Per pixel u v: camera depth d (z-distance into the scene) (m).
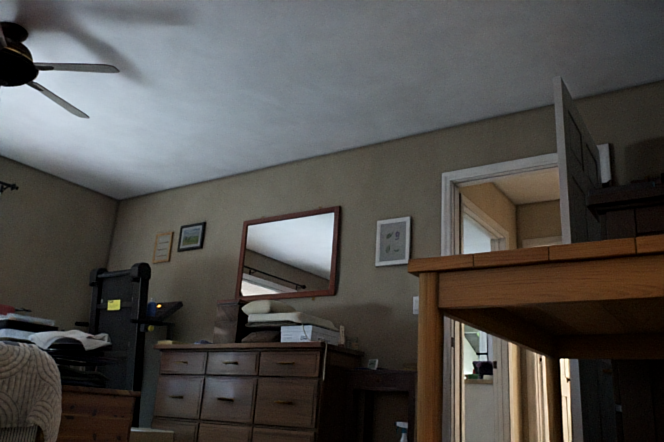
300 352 3.779
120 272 4.823
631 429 1.532
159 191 5.847
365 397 3.885
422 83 3.700
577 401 2.347
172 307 4.916
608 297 0.867
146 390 5.138
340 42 3.348
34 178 5.451
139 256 5.725
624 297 0.855
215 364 4.141
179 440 4.121
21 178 5.350
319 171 4.773
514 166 3.850
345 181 4.596
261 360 3.933
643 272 0.851
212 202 5.371
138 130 4.581
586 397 2.433
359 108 4.046
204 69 3.701
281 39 3.355
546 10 2.987
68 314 5.562
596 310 1.261
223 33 3.335
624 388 1.567
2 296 5.086
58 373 2.434
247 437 3.811
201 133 4.563
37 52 3.635
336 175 4.663
